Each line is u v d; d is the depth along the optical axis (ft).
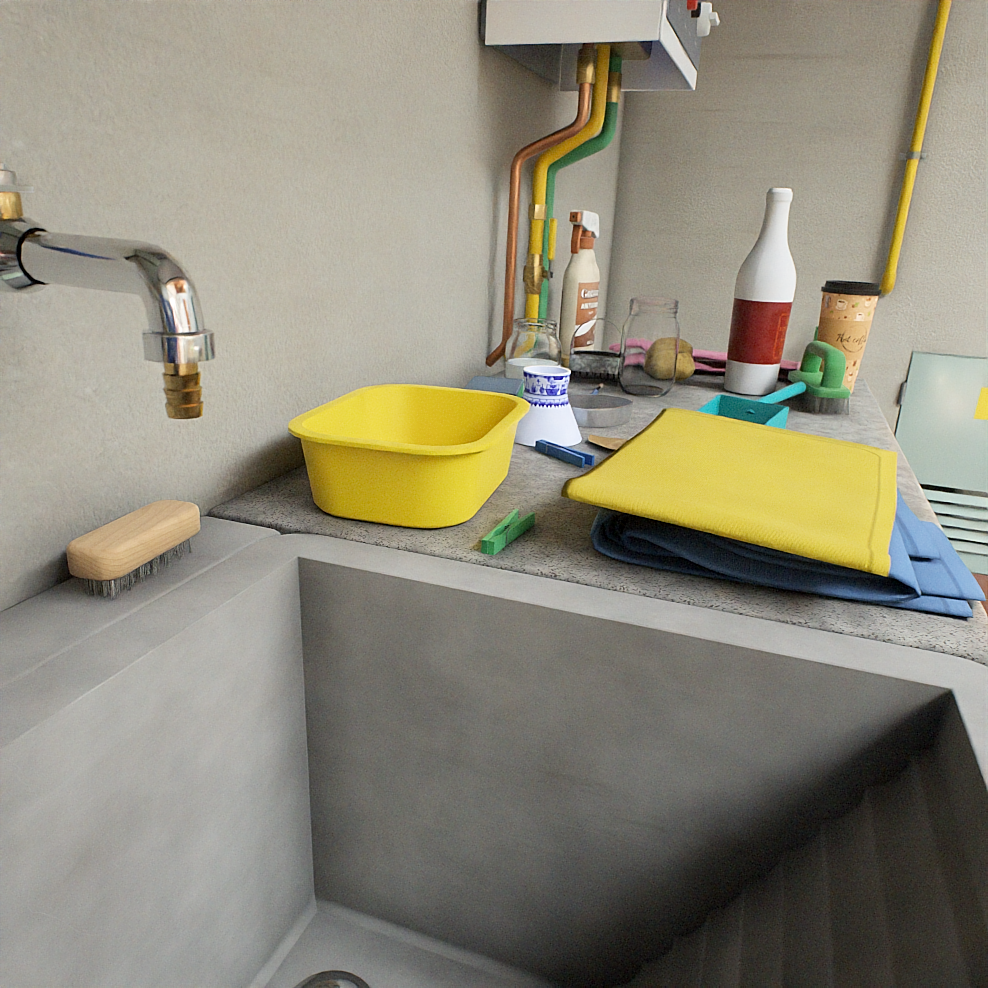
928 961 1.089
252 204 2.048
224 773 1.633
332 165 2.371
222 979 1.714
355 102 2.438
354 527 1.971
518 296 4.253
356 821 1.949
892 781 1.451
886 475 2.101
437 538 1.927
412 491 1.918
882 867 1.287
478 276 3.648
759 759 1.543
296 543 1.861
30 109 1.424
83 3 1.493
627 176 6.109
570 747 1.683
